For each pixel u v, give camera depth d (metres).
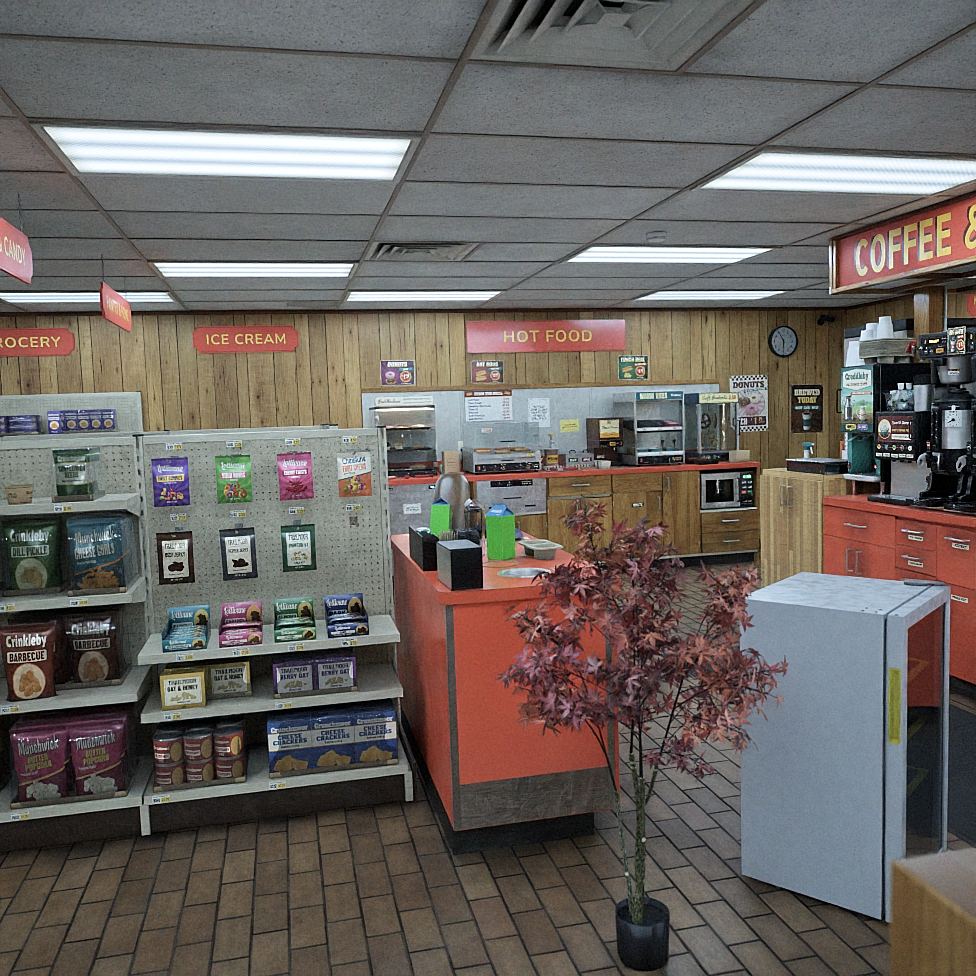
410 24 2.113
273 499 3.462
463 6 2.028
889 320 5.199
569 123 2.889
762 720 2.573
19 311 7.073
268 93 2.534
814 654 2.457
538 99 2.655
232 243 4.657
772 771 2.566
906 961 0.790
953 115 2.931
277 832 3.061
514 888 2.651
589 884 2.659
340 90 2.531
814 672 2.461
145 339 7.335
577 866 2.767
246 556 3.285
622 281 6.529
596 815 3.110
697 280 6.604
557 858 2.820
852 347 5.306
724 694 2.116
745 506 7.968
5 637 2.983
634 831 2.983
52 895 2.694
